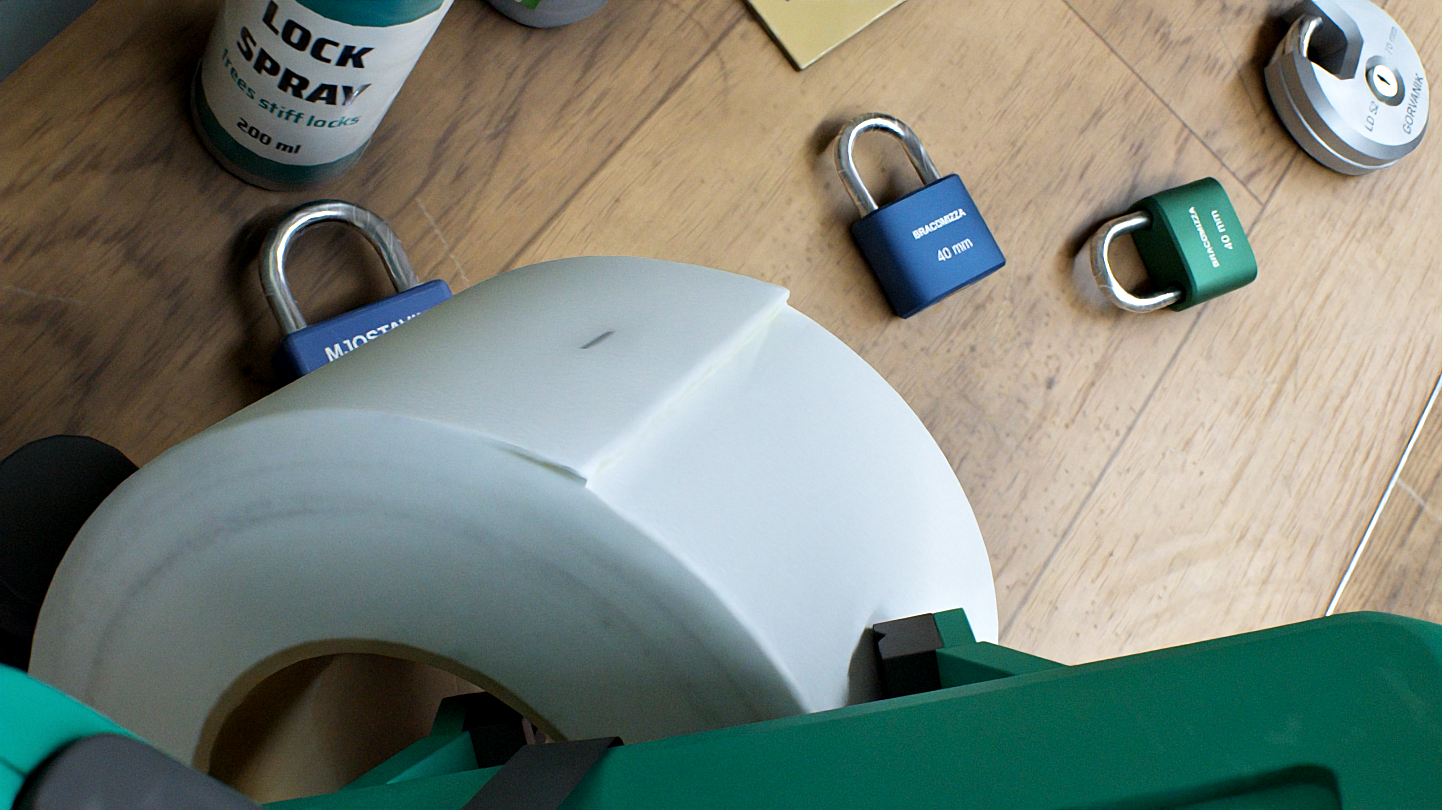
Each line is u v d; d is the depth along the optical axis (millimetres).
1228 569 563
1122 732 202
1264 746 192
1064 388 553
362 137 443
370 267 464
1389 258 636
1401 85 631
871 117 534
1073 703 211
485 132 490
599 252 495
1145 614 543
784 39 538
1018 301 554
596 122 506
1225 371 585
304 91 405
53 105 438
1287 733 194
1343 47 631
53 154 435
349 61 390
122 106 446
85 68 445
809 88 542
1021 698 215
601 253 495
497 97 494
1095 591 537
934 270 520
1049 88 585
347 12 370
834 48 547
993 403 539
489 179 486
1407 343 629
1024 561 529
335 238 462
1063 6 598
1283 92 620
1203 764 191
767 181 526
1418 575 1792
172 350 436
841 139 528
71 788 103
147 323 435
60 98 440
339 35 379
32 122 435
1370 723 192
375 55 390
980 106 569
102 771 107
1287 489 583
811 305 521
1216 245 573
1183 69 615
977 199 558
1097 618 535
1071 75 591
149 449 427
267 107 417
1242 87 626
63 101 440
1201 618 553
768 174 526
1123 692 211
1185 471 566
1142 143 596
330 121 420
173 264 441
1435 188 659
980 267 528
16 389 416
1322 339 609
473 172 485
